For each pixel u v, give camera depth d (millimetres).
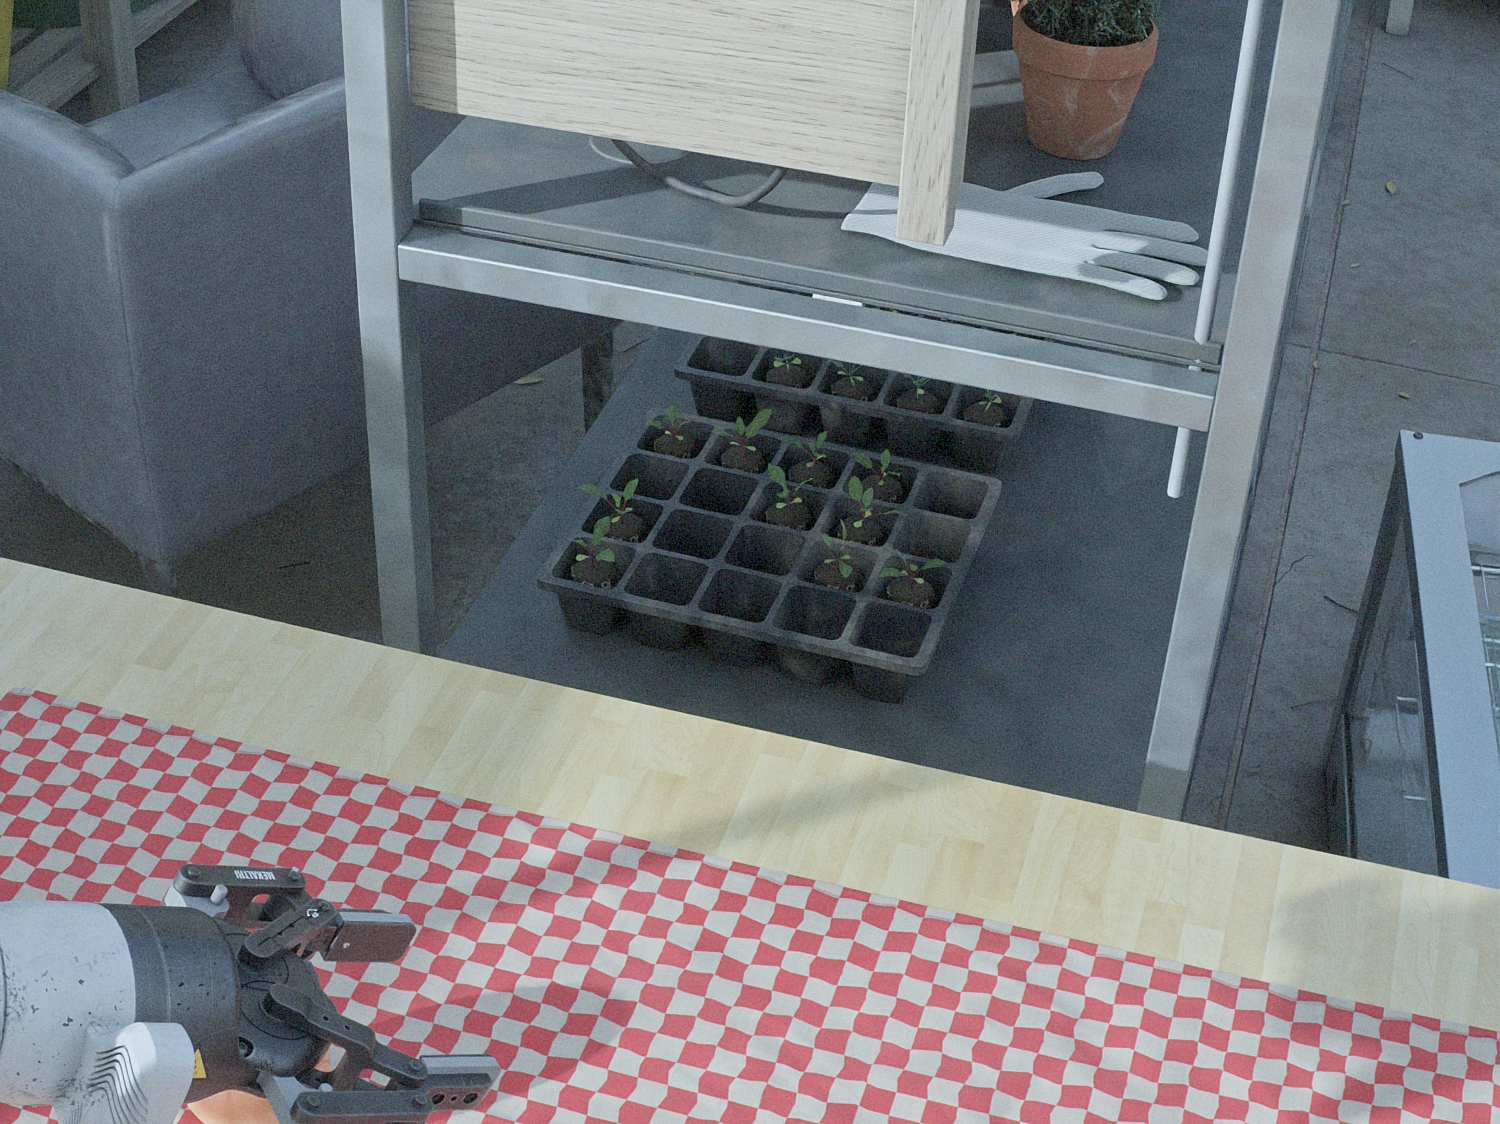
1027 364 1348
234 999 811
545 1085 1140
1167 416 1339
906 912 1247
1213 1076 1157
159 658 1402
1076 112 1523
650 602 1735
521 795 1314
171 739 1340
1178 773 1492
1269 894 1267
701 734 1363
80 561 2797
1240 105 1242
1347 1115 1136
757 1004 1190
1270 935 1241
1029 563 1883
